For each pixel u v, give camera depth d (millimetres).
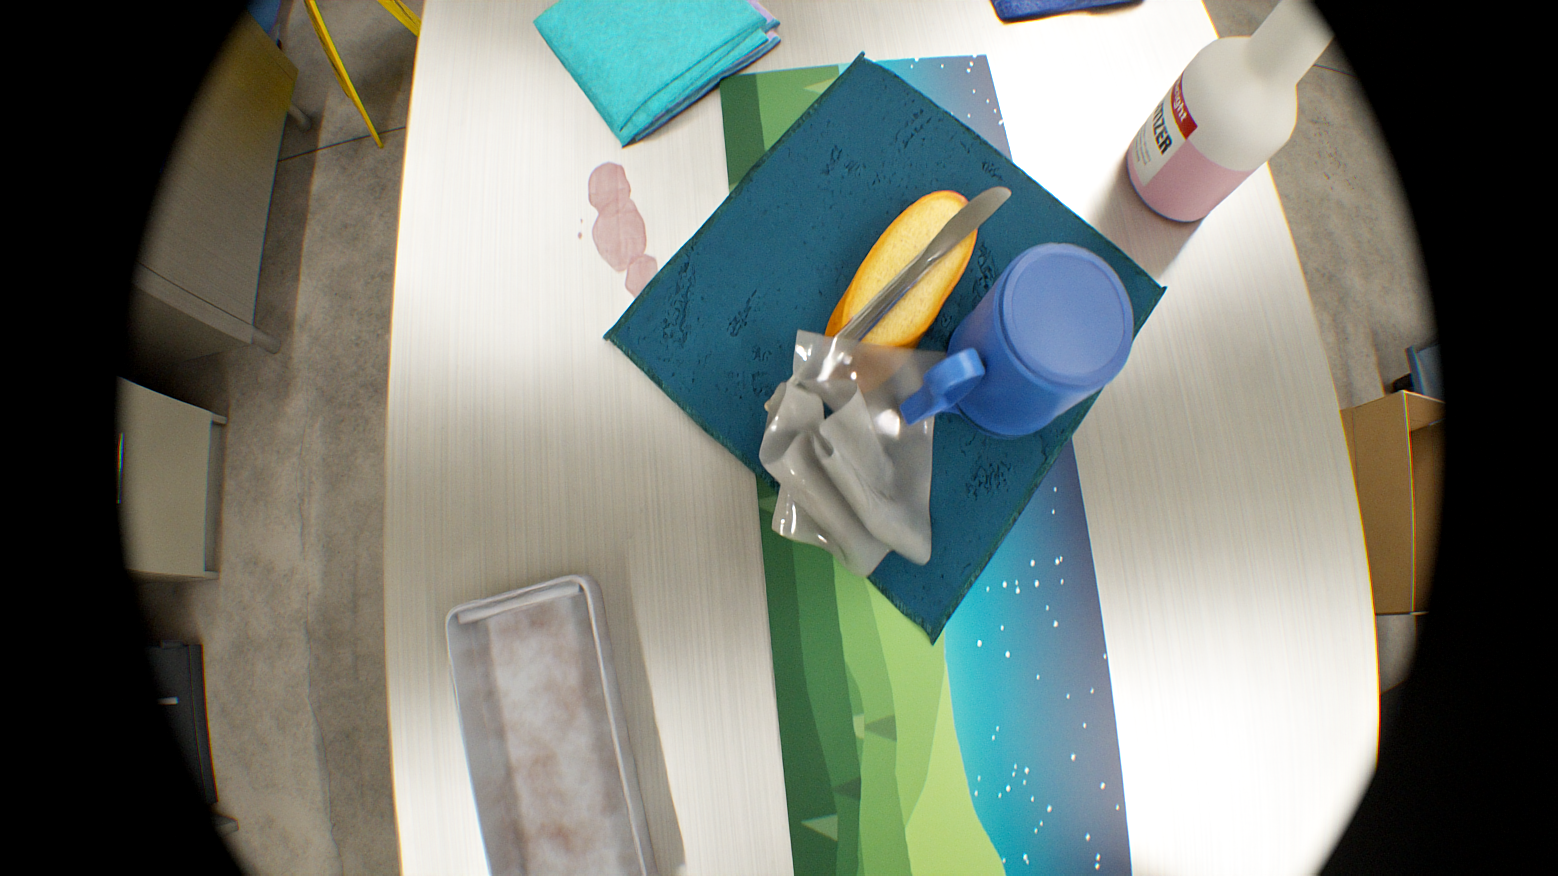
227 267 1159
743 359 411
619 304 426
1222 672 372
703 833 360
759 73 457
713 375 410
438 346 423
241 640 1251
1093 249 424
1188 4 477
